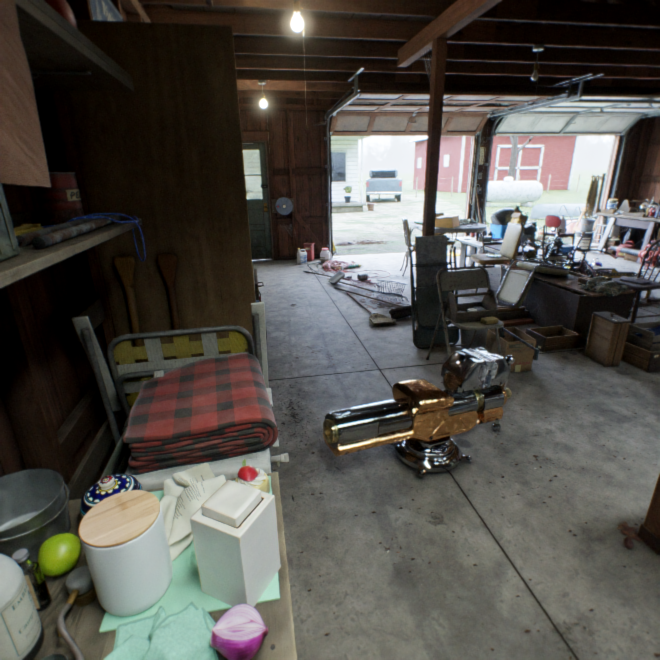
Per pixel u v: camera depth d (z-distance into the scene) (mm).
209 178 1616
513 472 2212
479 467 2254
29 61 882
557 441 2459
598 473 2193
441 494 2069
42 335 1419
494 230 6909
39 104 1457
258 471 954
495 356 2289
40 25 679
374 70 4895
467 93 5560
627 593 1569
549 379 3193
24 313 1321
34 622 639
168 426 1078
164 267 1668
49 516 789
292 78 5300
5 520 877
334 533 1855
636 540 1793
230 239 1707
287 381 3235
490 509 1972
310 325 4435
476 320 3107
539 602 1543
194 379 1323
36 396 1189
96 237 934
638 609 1511
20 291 1308
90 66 930
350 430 1969
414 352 3719
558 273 4303
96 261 1624
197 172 1601
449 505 2000
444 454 2221
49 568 741
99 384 1463
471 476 2188
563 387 3071
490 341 3464
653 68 5492
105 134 1505
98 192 1563
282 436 2553
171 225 1648
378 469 2252
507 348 3237
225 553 663
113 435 1574
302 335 4161
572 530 1848
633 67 5429
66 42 765
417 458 2218
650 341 3253
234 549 649
